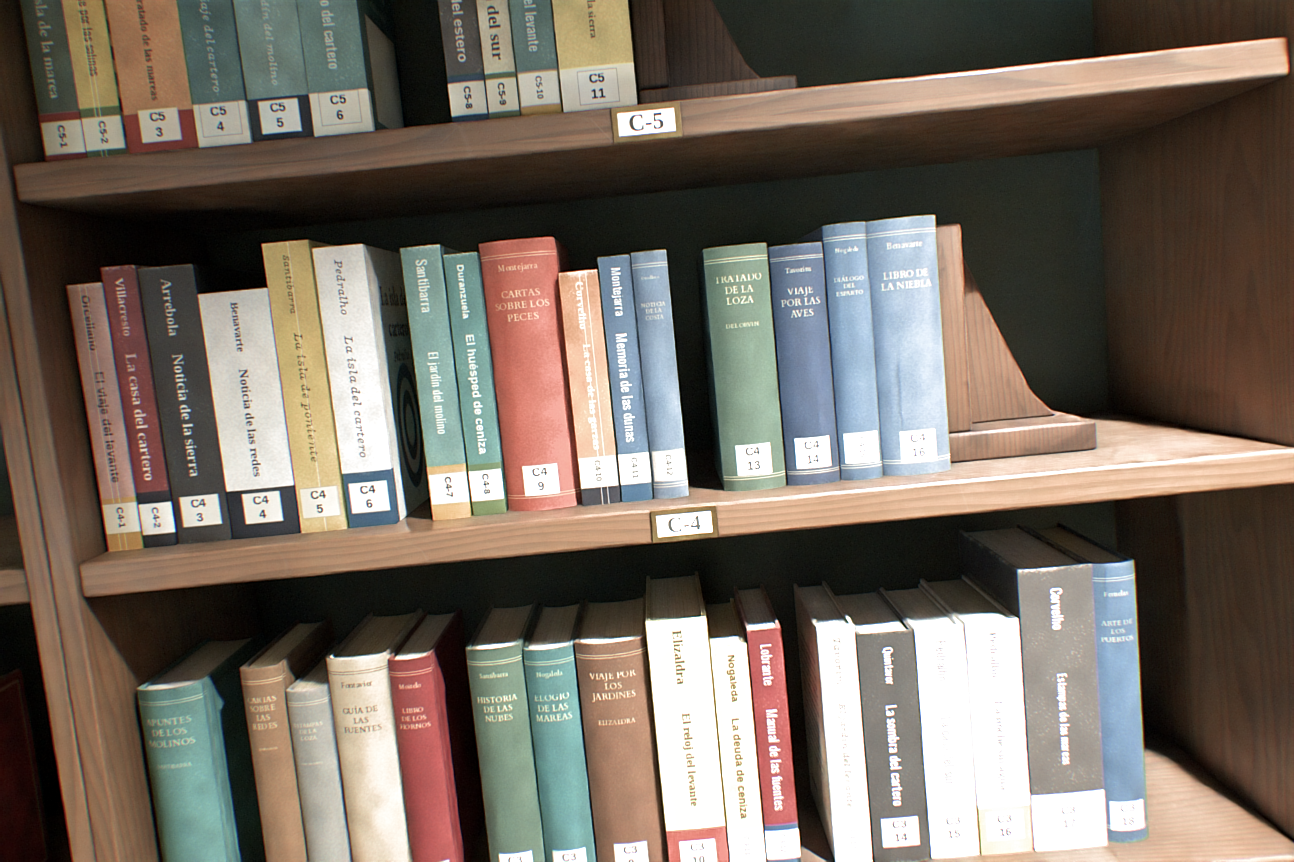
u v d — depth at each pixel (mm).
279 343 694
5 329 657
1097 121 751
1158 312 834
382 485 706
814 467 701
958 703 722
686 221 922
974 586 804
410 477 757
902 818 730
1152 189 825
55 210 694
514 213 922
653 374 695
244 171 650
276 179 654
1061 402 939
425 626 806
